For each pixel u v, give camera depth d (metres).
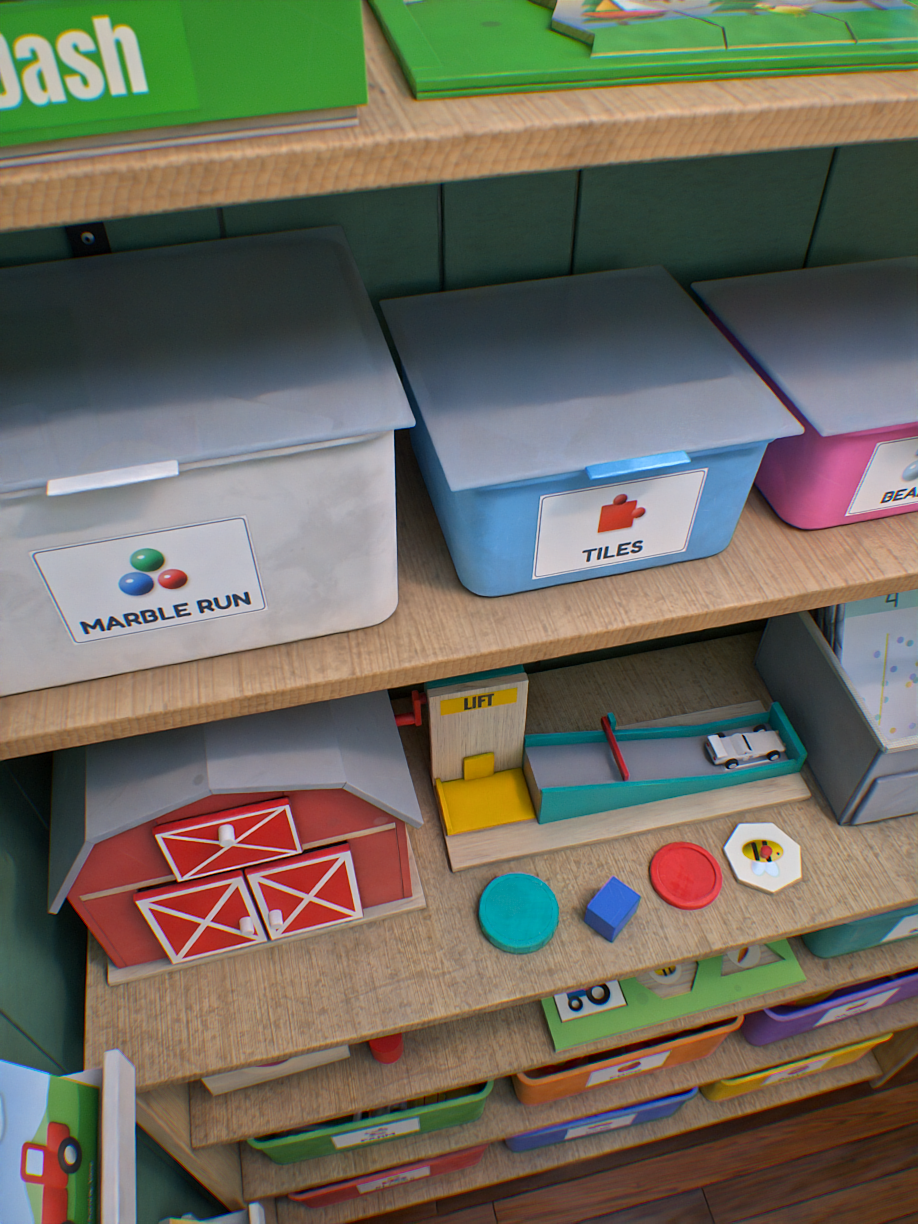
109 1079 0.637
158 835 0.630
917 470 0.596
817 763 0.893
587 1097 1.216
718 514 0.571
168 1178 1.044
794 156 0.656
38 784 0.858
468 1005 0.759
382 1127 1.112
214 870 0.682
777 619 0.933
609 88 0.362
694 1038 1.135
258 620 0.533
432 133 0.331
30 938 0.766
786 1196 1.435
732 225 0.686
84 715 0.522
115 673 0.538
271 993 0.767
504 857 0.843
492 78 0.352
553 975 0.775
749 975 1.028
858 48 0.375
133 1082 0.671
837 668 0.829
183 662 0.549
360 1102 0.952
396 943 0.796
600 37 0.384
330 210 0.611
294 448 0.443
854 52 0.371
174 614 0.512
